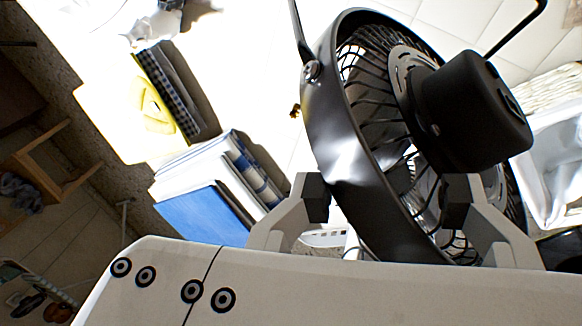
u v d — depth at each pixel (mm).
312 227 903
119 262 103
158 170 927
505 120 124
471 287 73
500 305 68
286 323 78
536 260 80
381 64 176
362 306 77
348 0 493
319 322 77
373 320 74
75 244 2256
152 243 110
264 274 91
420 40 222
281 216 117
